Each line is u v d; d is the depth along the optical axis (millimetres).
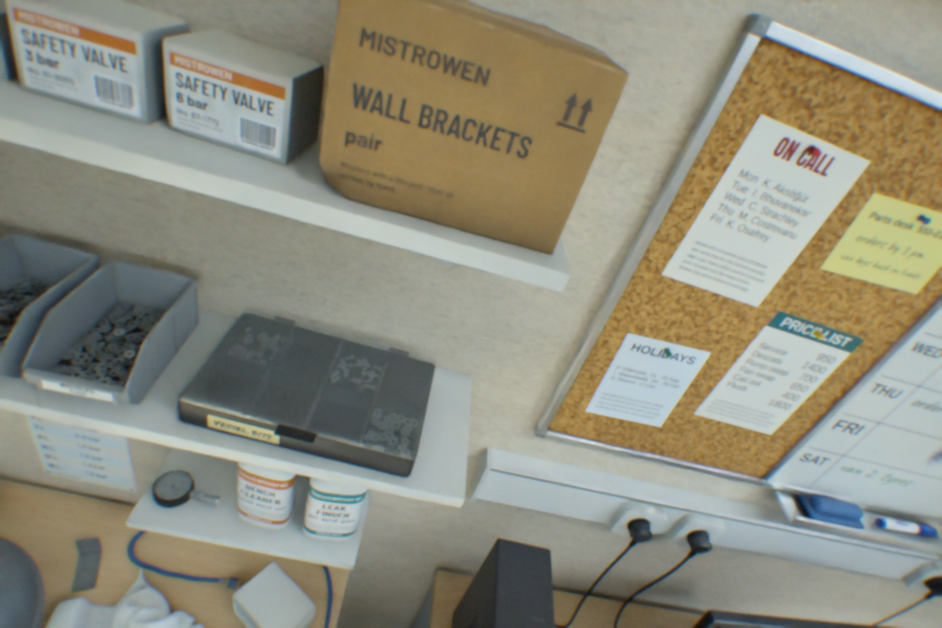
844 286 635
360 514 811
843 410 764
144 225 628
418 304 686
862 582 1086
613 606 1109
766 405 761
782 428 790
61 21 353
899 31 477
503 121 355
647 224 592
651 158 560
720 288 642
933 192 559
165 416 551
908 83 489
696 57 499
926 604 1144
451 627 977
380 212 393
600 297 670
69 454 898
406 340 723
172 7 487
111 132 370
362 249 639
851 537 930
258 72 369
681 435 805
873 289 636
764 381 732
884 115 513
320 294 681
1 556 783
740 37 484
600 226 611
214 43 386
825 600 1136
